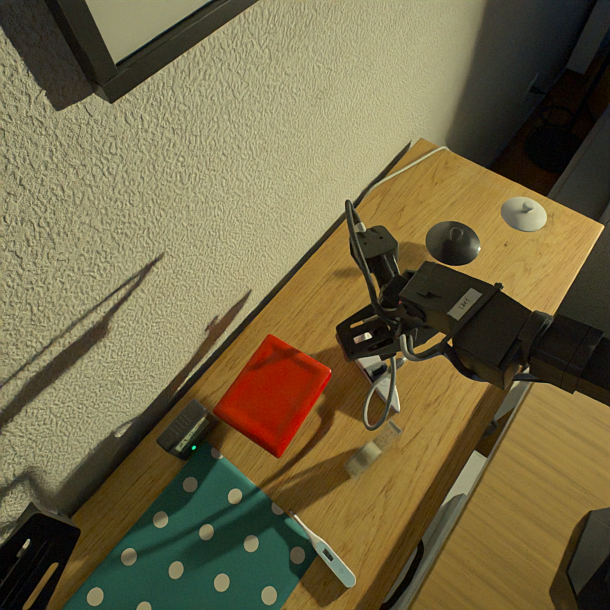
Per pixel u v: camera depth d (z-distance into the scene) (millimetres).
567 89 2223
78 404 558
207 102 461
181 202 512
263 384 675
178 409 732
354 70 658
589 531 571
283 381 676
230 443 700
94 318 499
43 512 313
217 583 608
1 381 440
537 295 795
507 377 344
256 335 789
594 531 570
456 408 706
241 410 658
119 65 345
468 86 1147
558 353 327
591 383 310
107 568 617
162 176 467
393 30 686
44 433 535
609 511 580
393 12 658
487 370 345
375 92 749
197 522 646
